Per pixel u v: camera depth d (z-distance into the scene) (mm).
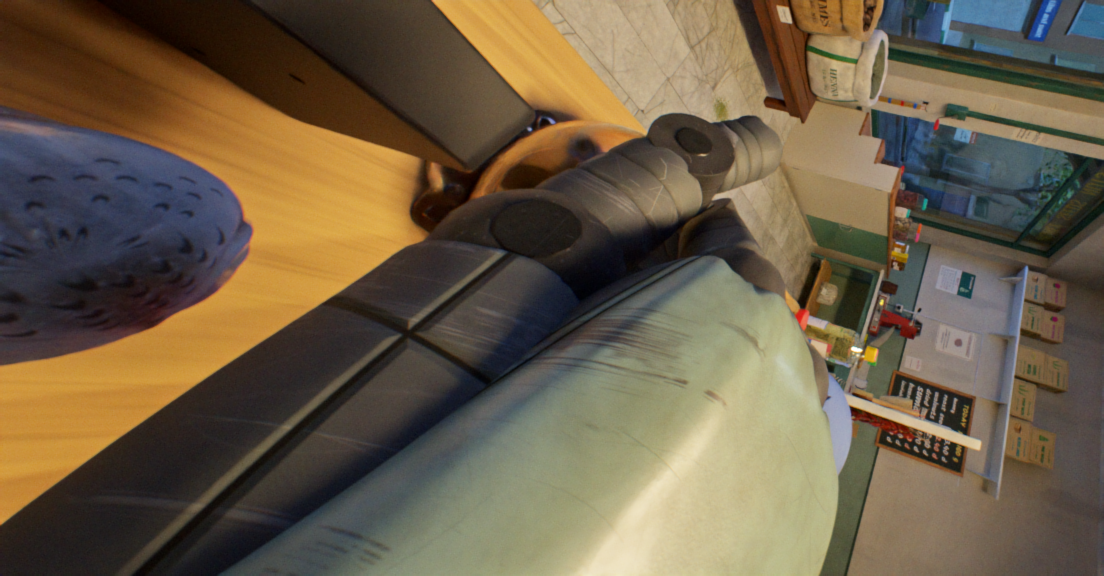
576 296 64
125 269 77
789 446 69
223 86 167
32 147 72
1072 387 3793
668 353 53
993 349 3976
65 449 154
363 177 214
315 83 138
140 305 81
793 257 3438
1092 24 12391
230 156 173
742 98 1967
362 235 220
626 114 374
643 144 87
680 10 1414
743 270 73
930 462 3516
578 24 1068
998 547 3244
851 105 2797
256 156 179
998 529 3299
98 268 74
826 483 82
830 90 2011
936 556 3228
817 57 1899
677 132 94
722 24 1664
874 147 2587
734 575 54
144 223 79
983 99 2327
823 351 846
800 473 71
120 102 147
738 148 106
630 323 53
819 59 1899
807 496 74
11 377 141
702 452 51
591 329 52
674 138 93
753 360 62
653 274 67
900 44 2511
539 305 55
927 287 4296
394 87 136
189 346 175
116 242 76
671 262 72
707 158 96
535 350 50
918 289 4288
